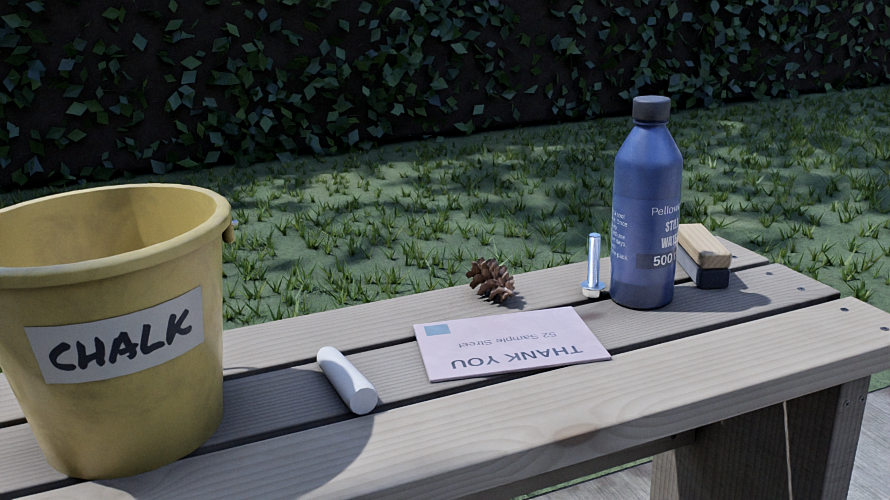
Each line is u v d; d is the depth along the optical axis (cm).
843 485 74.9
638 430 59.3
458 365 66.6
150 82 302.4
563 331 71.9
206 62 307.8
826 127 342.2
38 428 52.8
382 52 326.9
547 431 57.4
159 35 298.0
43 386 49.9
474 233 227.4
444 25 331.9
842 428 71.7
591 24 366.3
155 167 311.6
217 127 317.8
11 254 57.4
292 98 319.2
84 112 297.0
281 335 74.3
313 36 320.1
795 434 76.3
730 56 392.8
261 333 74.8
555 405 60.7
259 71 316.7
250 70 315.2
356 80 333.1
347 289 185.1
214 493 51.9
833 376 66.2
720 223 225.7
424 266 204.8
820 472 73.8
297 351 71.0
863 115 362.7
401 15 321.5
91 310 47.3
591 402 60.9
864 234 215.2
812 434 74.0
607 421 58.3
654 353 68.0
